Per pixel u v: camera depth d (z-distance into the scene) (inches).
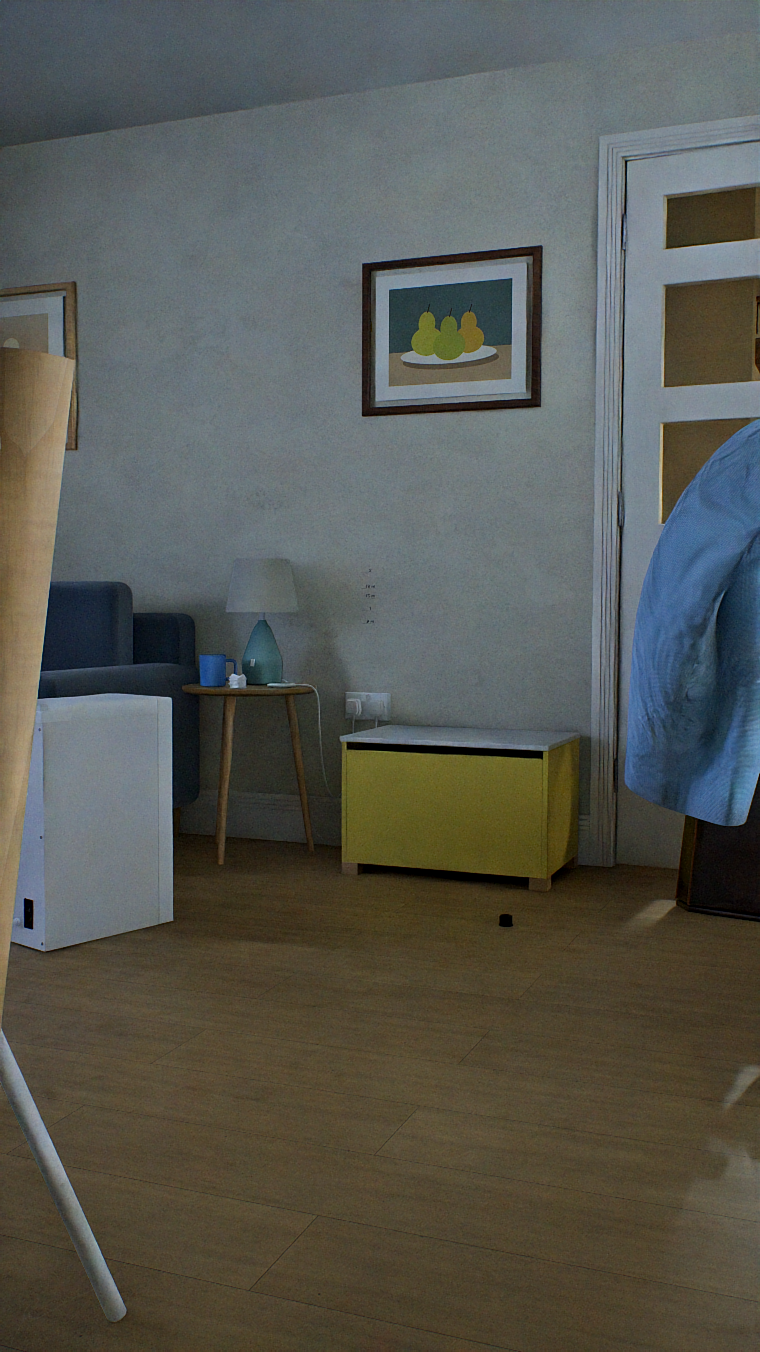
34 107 160.04
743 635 26.72
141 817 117.80
